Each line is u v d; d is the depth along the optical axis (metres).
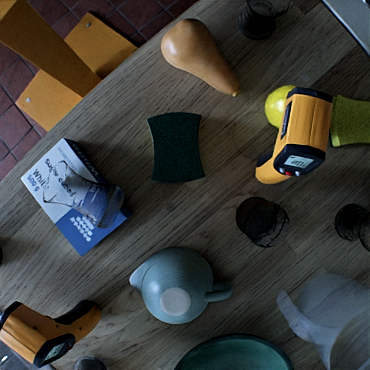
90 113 0.433
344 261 0.444
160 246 0.442
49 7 1.308
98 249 0.443
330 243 0.442
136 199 0.439
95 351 0.451
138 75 0.431
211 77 0.397
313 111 0.286
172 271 0.387
